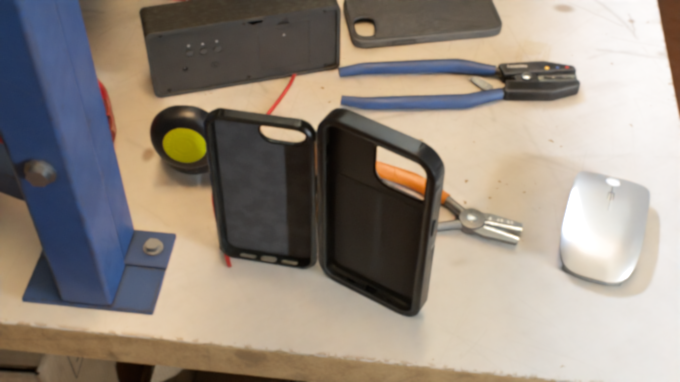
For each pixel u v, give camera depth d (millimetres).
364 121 578
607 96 849
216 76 841
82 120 583
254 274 708
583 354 663
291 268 713
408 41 892
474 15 912
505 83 841
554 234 738
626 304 693
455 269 713
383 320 681
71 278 658
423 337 671
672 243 733
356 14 912
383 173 767
